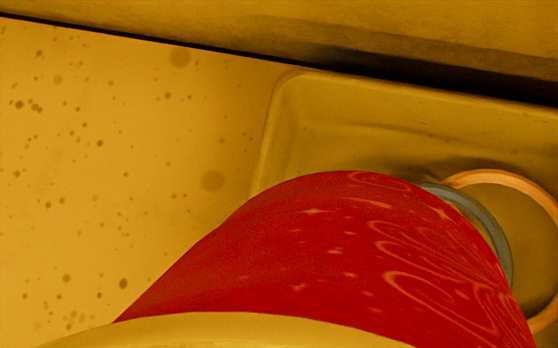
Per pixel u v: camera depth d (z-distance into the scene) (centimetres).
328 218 16.4
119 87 43.7
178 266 16.0
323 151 41.8
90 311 41.5
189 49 43.9
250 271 13.9
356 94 39.2
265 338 10.1
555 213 39.7
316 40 42.1
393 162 41.5
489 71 41.4
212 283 13.7
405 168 41.4
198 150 42.7
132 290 41.5
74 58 44.3
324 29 41.1
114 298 41.5
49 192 42.9
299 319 10.2
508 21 37.6
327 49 42.6
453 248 16.9
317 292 12.6
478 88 42.9
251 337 10.1
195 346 21.3
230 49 44.4
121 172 42.8
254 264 14.2
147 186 42.6
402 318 12.4
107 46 44.3
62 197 42.8
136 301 15.2
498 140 40.3
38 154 43.3
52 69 44.2
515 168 41.0
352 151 41.7
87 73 44.0
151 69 43.8
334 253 14.6
